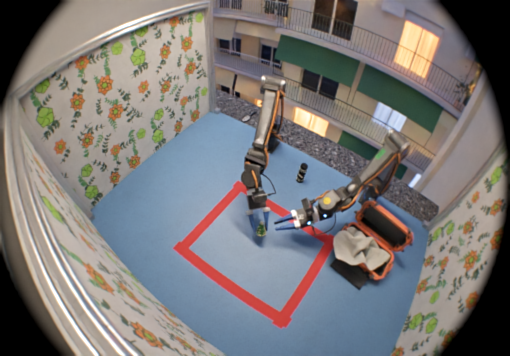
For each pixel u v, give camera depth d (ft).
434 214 5.733
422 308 1.855
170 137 3.821
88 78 1.987
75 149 2.282
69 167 2.297
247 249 2.725
